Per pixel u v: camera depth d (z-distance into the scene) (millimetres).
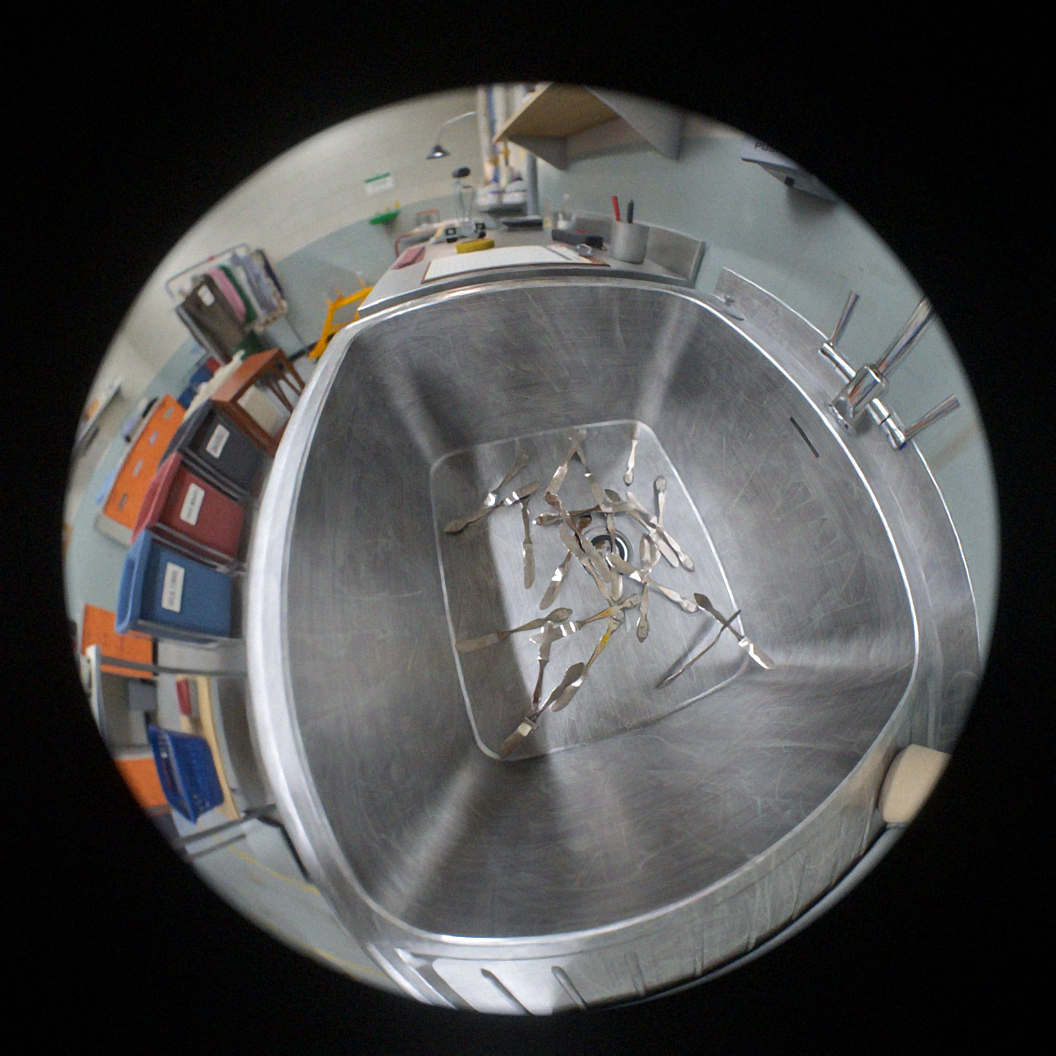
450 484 464
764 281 179
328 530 166
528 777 251
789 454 221
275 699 90
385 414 306
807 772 87
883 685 92
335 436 188
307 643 119
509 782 246
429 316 248
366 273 1530
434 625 327
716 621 365
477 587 398
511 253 322
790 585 256
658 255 317
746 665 332
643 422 503
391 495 292
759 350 202
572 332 315
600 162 217
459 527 425
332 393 184
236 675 784
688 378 346
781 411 211
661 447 483
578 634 370
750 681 293
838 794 51
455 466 478
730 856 62
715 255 221
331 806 78
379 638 199
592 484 448
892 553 110
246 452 1110
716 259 225
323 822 67
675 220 228
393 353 277
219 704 773
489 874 100
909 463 95
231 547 966
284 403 1215
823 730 113
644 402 461
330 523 170
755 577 321
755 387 234
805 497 214
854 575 159
